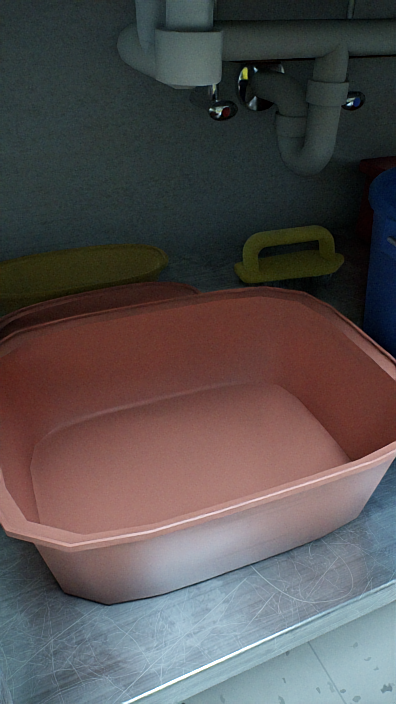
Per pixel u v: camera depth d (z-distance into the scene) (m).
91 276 0.773
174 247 0.877
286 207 0.924
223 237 0.905
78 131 0.724
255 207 0.899
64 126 0.713
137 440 0.520
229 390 0.584
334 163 0.916
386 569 0.418
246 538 0.381
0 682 0.299
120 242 0.834
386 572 0.416
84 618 0.381
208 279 0.795
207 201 0.857
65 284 0.763
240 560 0.401
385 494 0.477
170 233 0.860
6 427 0.440
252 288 0.556
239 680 0.540
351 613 0.405
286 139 0.731
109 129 0.739
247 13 0.732
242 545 0.386
